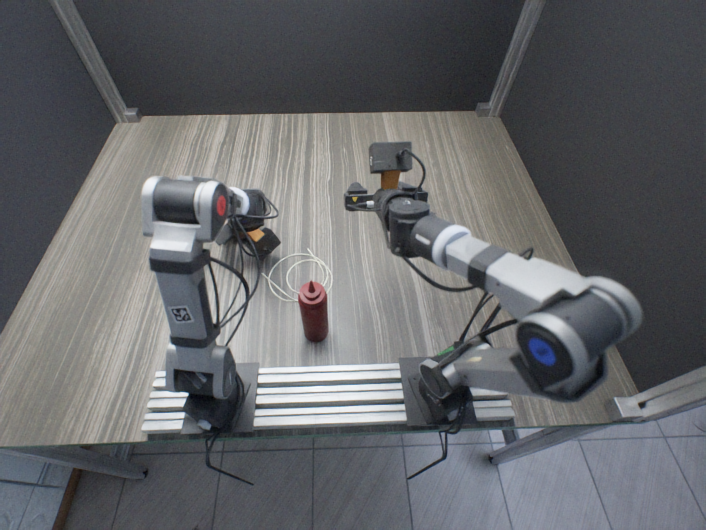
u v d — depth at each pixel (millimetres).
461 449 1362
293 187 1075
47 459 866
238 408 640
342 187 1076
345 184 1084
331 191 1066
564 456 1350
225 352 556
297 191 1065
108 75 1149
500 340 796
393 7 1036
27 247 872
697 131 601
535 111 1068
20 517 983
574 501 1268
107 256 923
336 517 1238
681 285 635
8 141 827
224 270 900
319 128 1246
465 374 516
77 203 1031
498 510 1252
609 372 756
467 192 1067
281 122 1265
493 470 1322
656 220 681
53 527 1182
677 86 633
